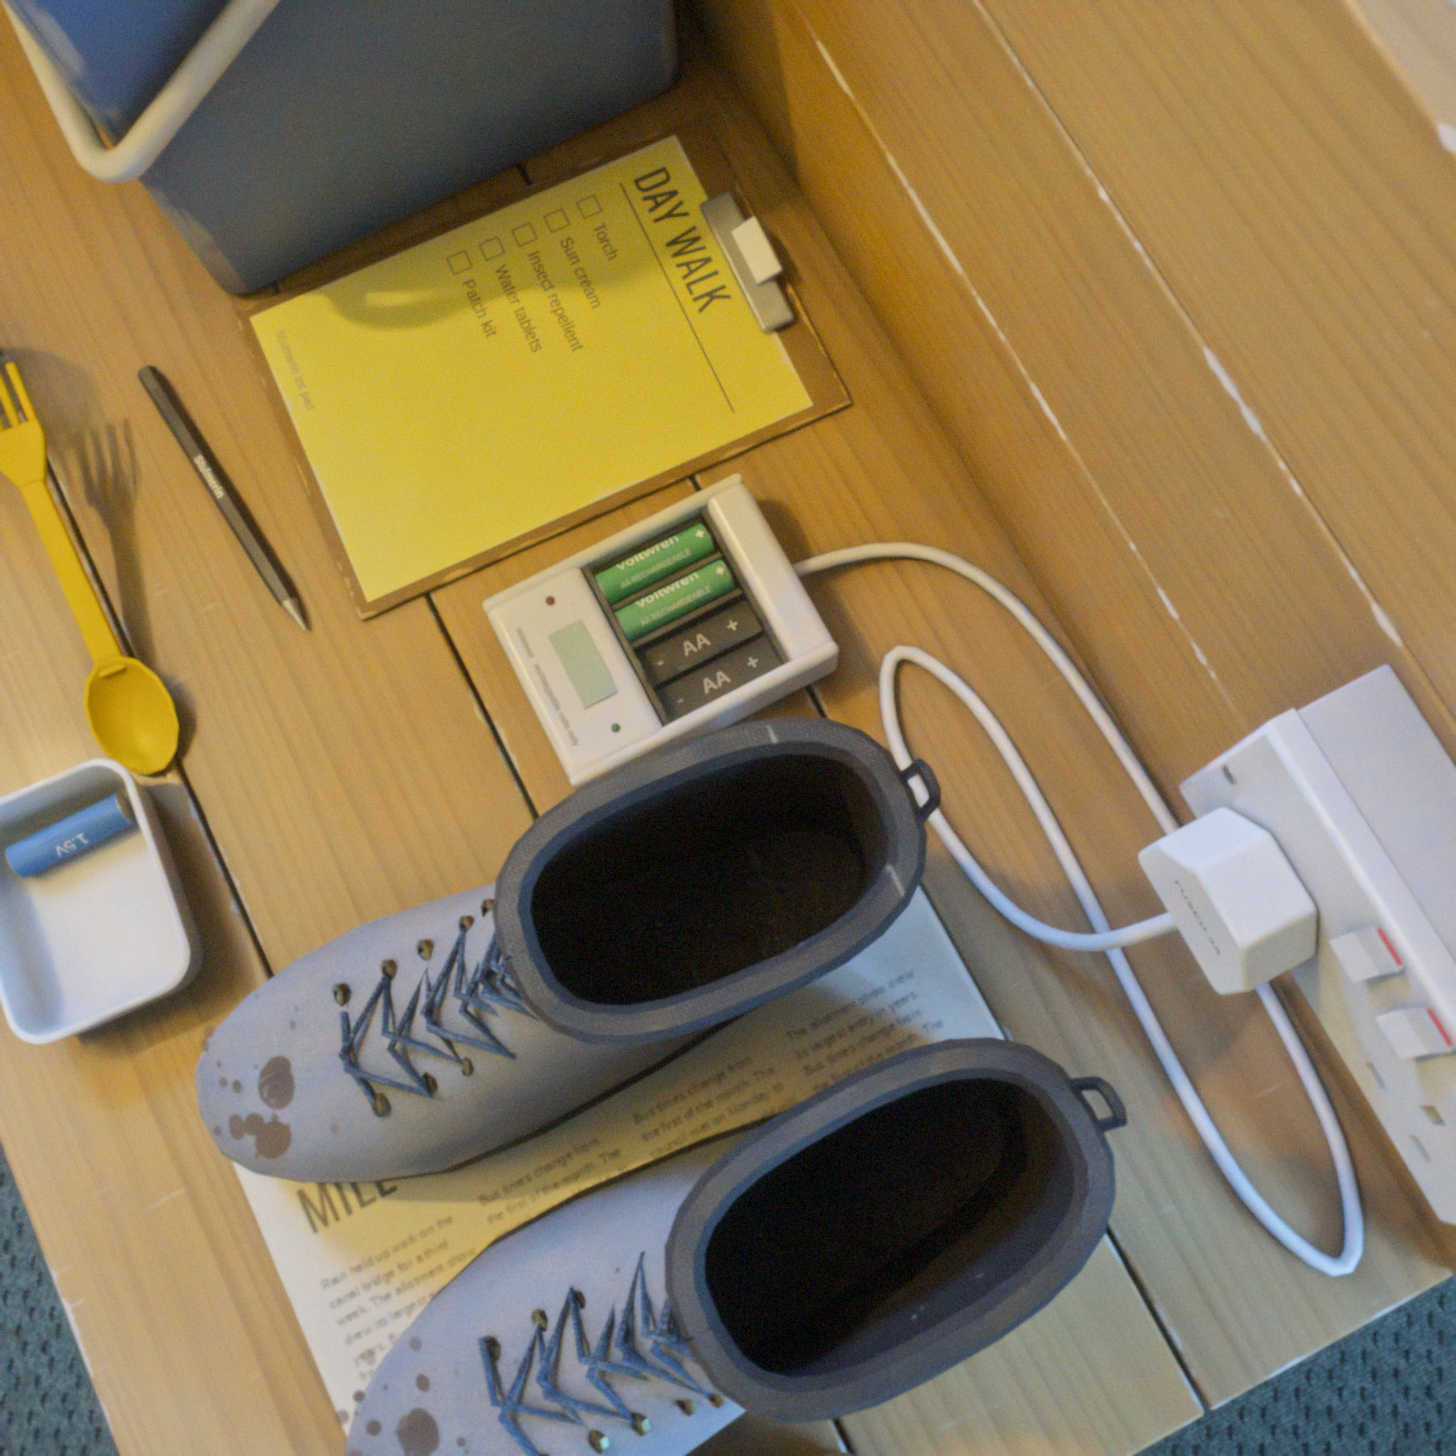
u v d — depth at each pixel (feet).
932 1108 1.688
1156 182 1.174
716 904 1.751
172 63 1.686
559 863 1.484
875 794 1.370
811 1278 1.653
